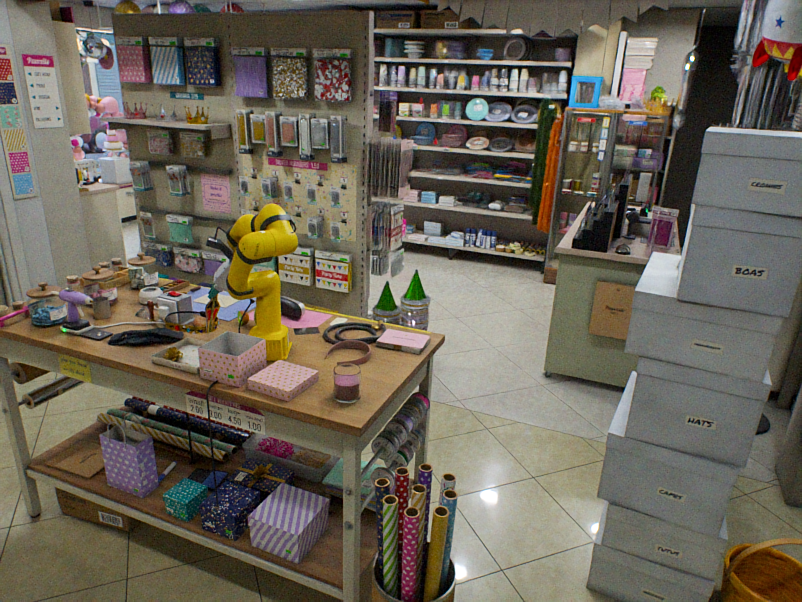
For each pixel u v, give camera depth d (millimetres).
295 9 6549
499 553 2359
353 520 1717
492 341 4328
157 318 2199
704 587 1991
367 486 2215
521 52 5549
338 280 3920
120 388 1959
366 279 3937
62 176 4138
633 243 3595
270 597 2115
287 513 1977
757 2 4741
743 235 1618
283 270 4072
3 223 3827
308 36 3541
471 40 5933
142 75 4014
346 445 1635
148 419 2609
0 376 2197
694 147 6852
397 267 3794
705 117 6714
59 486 2298
